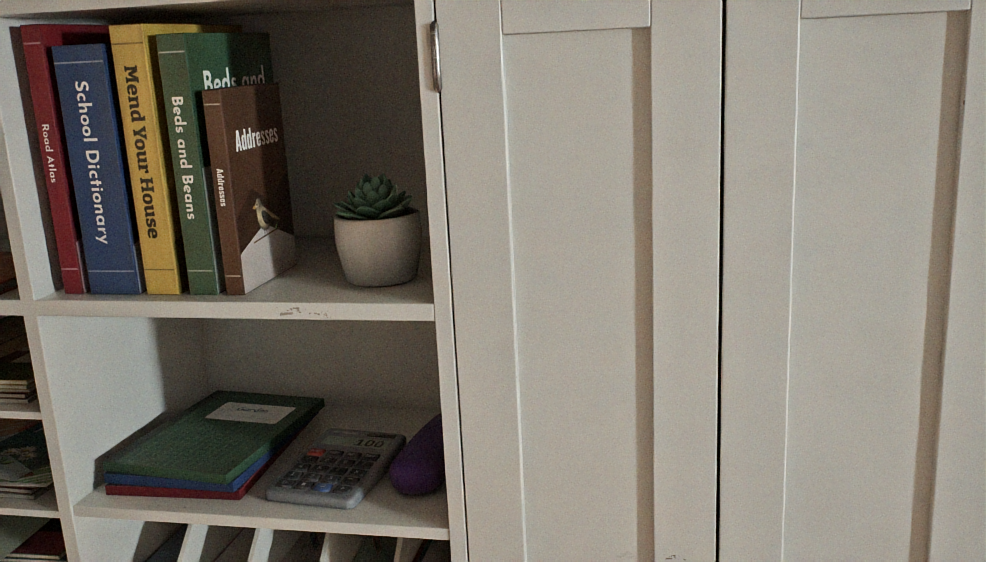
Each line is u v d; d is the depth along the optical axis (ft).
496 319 2.638
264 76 3.199
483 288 2.623
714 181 2.418
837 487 2.586
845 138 2.351
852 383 2.504
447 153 2.545
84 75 2.785
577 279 2.587
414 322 3.736
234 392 3.791
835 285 2.448
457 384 2.728
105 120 2.809
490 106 2.488
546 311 2.629
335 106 3.574
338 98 3.564
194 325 3.891
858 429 2.533
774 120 2.350
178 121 2.761
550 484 2.764
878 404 2.504
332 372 3.869
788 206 2.396
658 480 2.662
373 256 2.826
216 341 3.944
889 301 2.430
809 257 2.443
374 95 3.532
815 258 2.441
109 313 2.895
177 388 3.764
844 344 2.482
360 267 2.852
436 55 2.468
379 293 2.810
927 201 2.349
